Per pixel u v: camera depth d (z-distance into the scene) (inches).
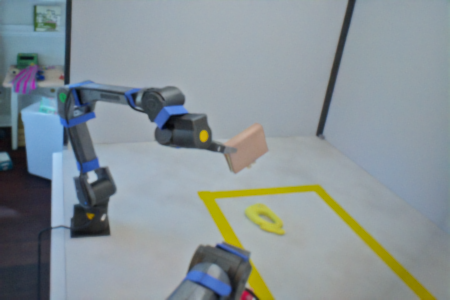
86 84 39.70
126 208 46.96
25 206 97.70
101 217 41.95
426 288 38.77
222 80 62.18
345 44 63.86
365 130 59.51
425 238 45.79
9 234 88.30
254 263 40.21
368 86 59.06
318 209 49.51
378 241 44.72
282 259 41.02
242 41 60.73
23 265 80.39
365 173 58.63
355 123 61.50
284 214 48.07
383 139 56.23
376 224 47.55
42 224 92.10
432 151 48.94
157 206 47.74
